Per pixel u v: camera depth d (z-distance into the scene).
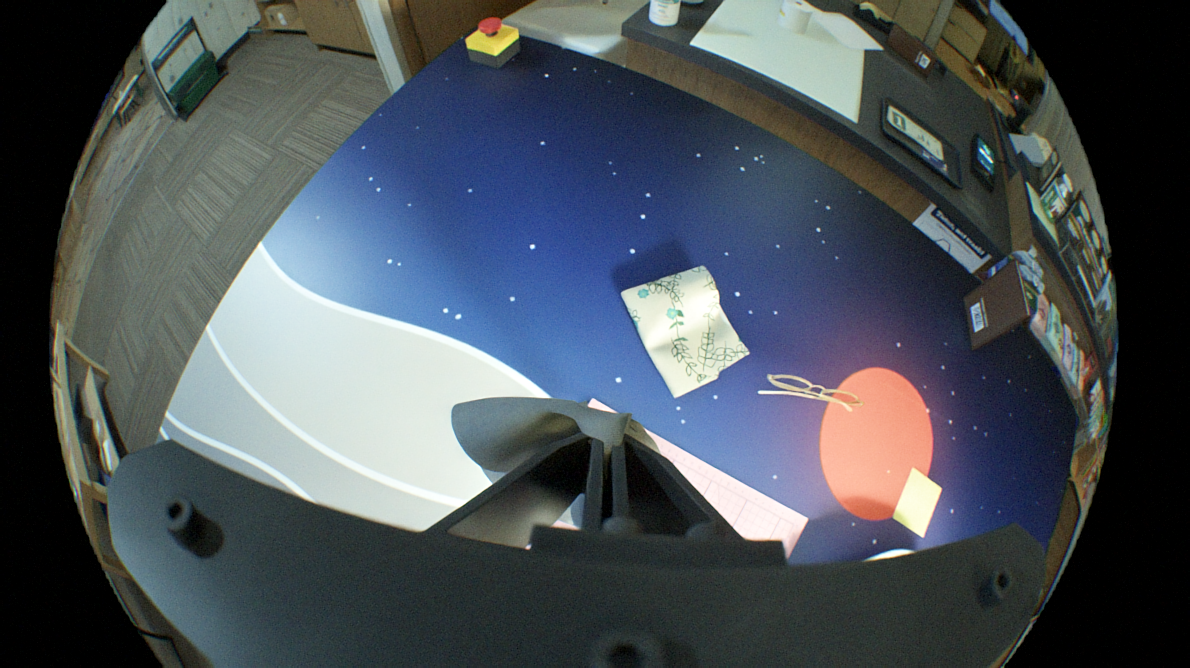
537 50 0.740
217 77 2.077
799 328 0.565
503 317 0.568
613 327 0.564
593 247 0.600
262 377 0.540
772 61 0.802
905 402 0.530
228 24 1.952
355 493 0.495
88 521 0.432
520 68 0.721
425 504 0.494
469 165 0.646
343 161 0.658
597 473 0.077
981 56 2.368
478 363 0.549
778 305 0.575
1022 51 1.416
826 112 0.755
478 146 0.658
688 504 0.079
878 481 0.497
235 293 0.582
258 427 0.517
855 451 0.511
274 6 1.952
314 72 1.991
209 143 1.873
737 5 0.882
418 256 0.597
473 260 0.594
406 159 0.653
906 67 0.860
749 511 0.489
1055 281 0.574
